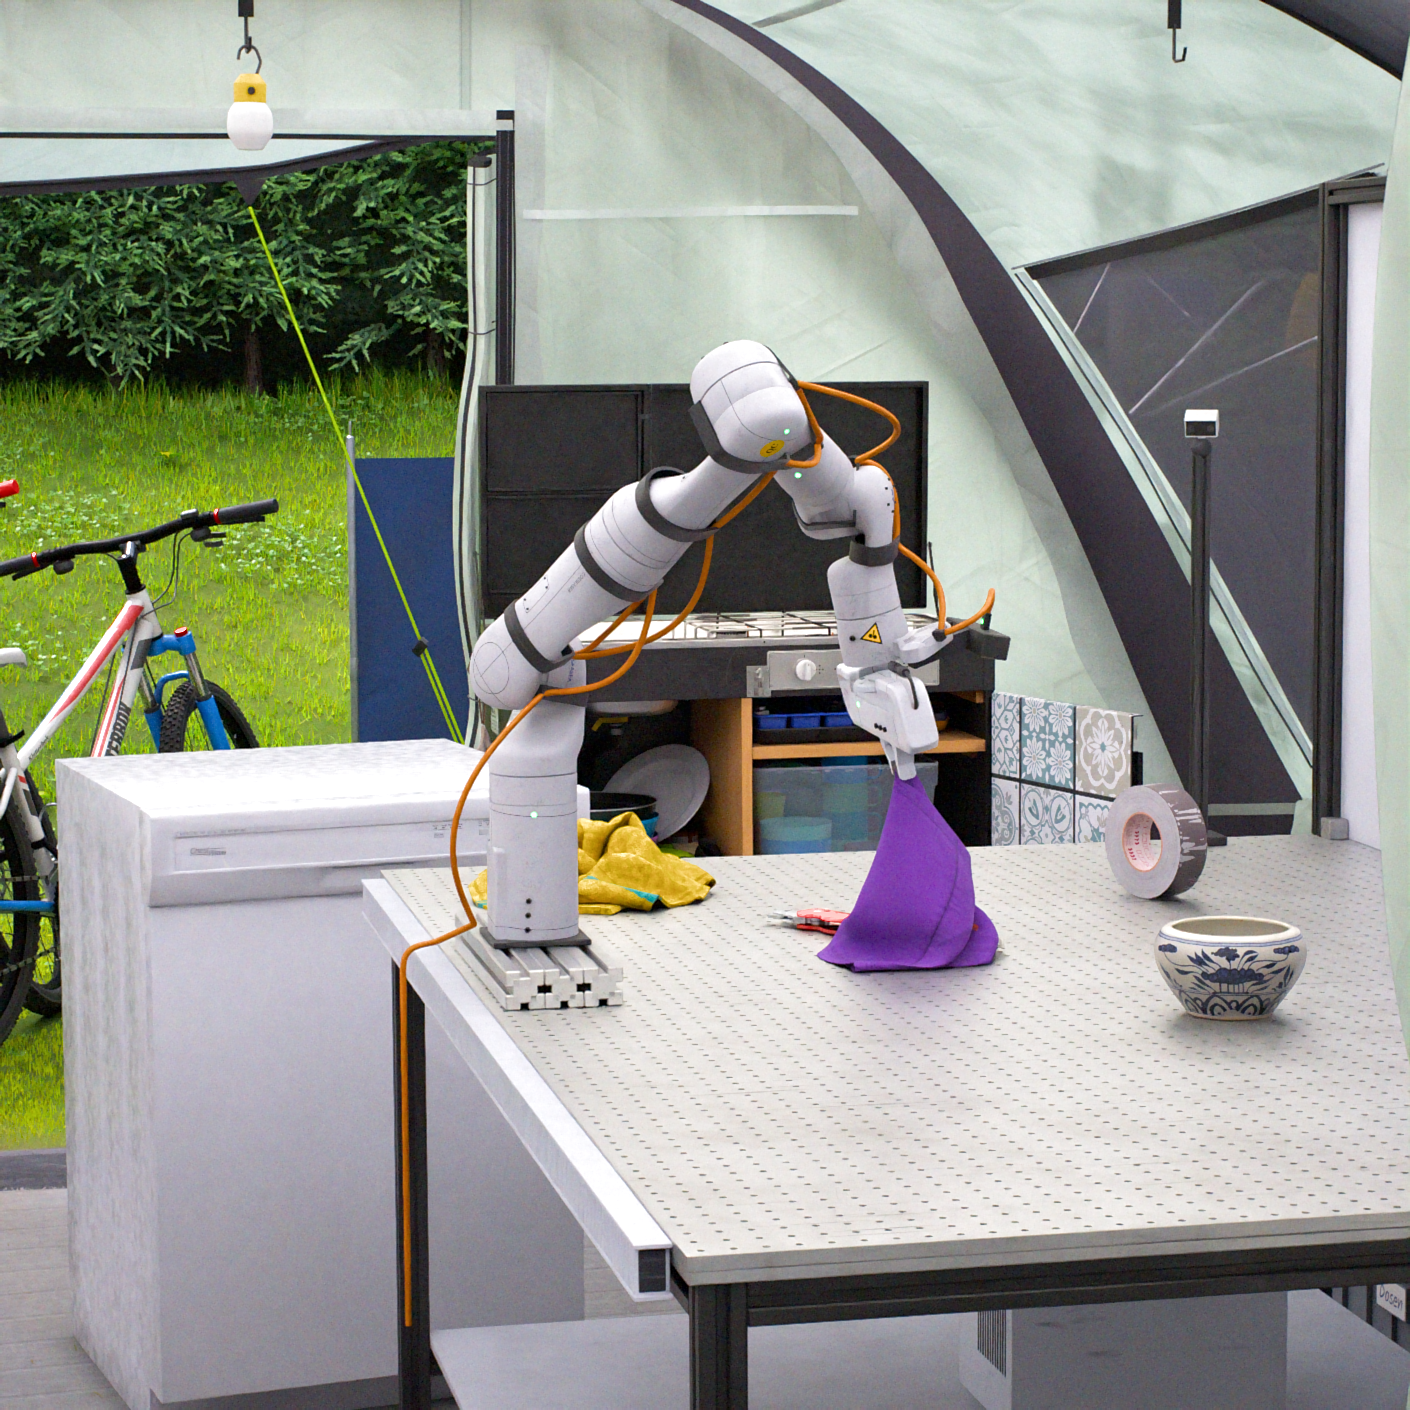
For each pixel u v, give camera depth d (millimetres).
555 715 3672
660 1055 3298
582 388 6198
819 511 3626
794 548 6348
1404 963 2501
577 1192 2875
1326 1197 2748
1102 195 5995
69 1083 5218
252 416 12927
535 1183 4903
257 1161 4748
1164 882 4144
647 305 6442
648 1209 2728
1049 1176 2821
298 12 6189
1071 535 6703
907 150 6474
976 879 4329
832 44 6181
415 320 13758
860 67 6220
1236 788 6888
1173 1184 2792
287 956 4735
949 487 6635
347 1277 4813
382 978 4789
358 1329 4827
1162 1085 3155
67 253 13298
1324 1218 2690
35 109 6117
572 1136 2984
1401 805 2472
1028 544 6689
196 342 13808
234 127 4445
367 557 9171
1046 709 5844
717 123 6391
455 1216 4863
